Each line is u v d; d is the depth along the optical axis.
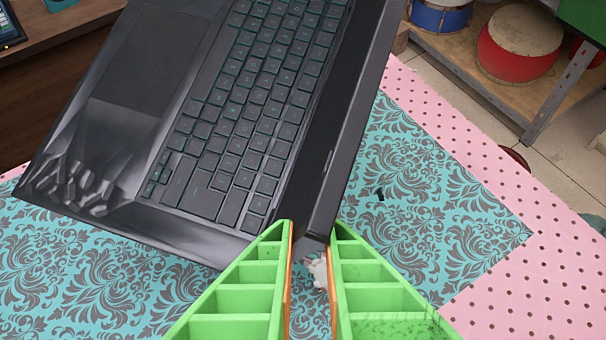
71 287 0.650
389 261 0.660
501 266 0.654
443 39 1.943
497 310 0.619
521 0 2.073
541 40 1.638
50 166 0.425
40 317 0.628
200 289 0.644
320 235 0.146
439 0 1.867
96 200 0.411
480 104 1.892
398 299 0.124
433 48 1.934
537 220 0.692
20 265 0.671
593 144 1.715
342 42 0.409
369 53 0.171
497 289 0.635
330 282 0.131
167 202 0.407
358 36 0.261
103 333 0.614
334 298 0.119
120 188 0.414
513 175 0.738
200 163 0.420
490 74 1.779
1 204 0.729
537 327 0.606
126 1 1.137
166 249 0.391
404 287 0.123
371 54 0.171
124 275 0.658
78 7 1.129
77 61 1.204
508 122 1.836
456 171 0.743
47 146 0.433
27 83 1.164
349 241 0.155
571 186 1.665
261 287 0.124
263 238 0.159
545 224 0.688
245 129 0.432
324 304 0.628
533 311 0.617
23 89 1.169
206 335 0.110
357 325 0.109
